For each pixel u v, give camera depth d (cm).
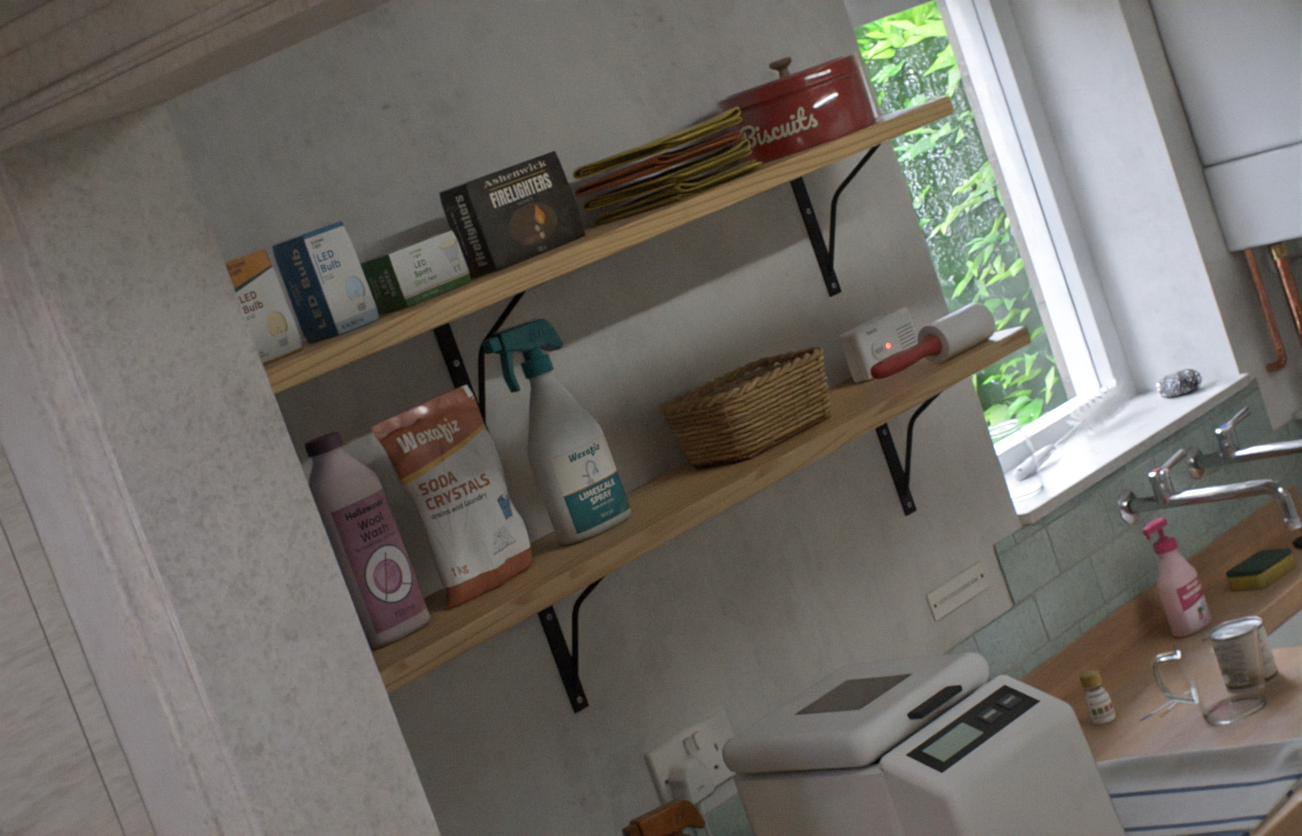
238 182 267.9
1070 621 356.7
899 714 264.9
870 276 337.9
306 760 175.1
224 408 174.7
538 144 299.1
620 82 310.2
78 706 180.7
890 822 260.6
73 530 177.0
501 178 274.6
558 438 275.4
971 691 274.1
